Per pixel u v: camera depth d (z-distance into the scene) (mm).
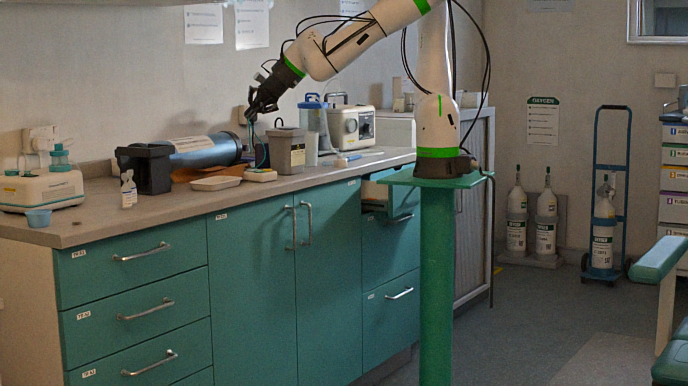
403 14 2441
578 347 3584
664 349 2005
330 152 3119
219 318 2316
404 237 3201
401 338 3254
